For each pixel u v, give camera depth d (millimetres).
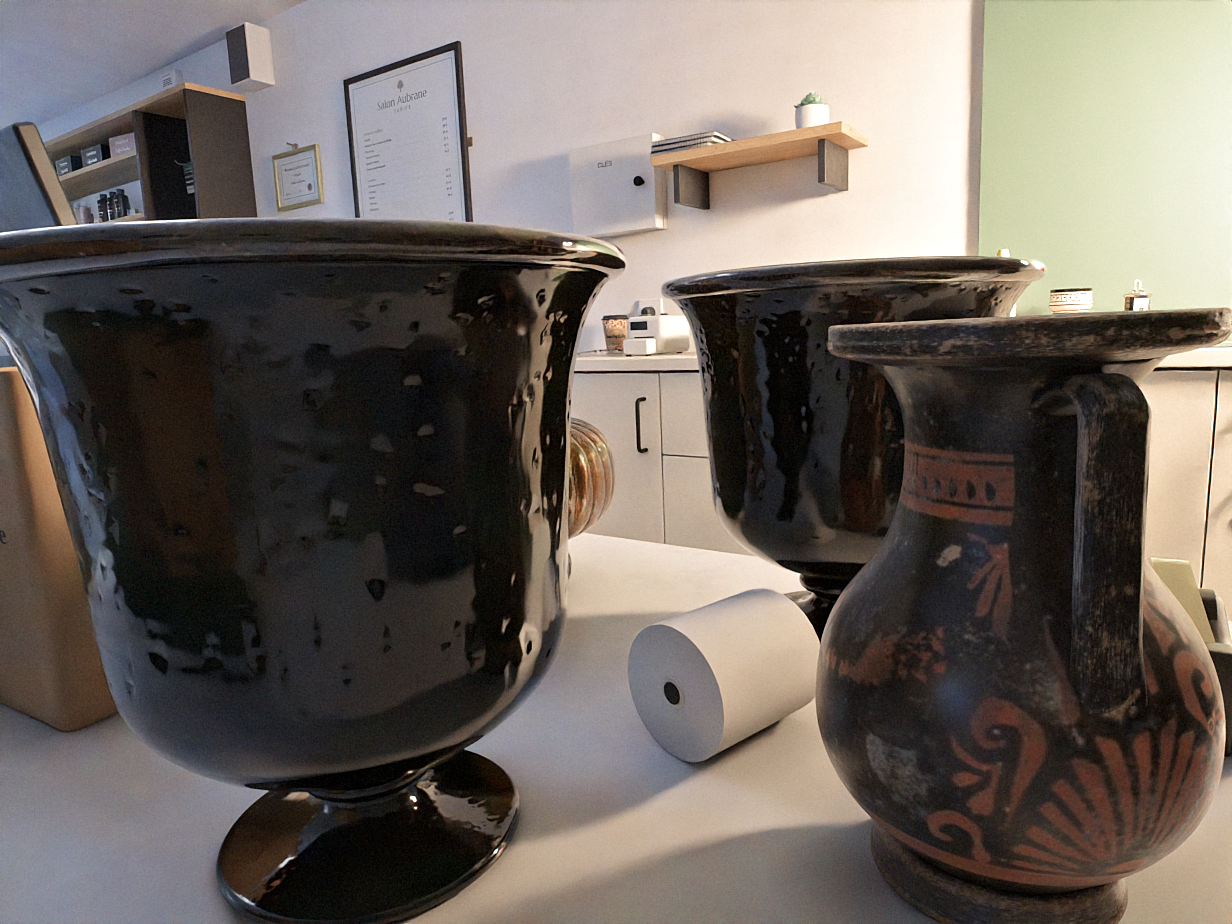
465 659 272
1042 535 259
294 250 203
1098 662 237
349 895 305
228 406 226
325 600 245
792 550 498
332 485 238
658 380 1923
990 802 248
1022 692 245
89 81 3833
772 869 322
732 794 375
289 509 236
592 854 336
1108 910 280
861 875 316
